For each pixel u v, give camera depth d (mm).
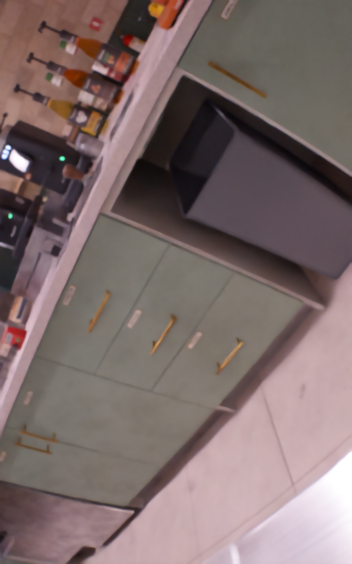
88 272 1286
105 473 1917
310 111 1066
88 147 1386
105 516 2149
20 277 1566
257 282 1371
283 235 1337
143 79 1104
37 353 1450
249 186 1224
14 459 1803
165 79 980
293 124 1084
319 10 915
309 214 1303
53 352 1454
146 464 1900
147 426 1734
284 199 1262
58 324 1387
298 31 943
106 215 1197
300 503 139
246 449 1598
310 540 128
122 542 2233
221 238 1487
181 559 1678
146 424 1726
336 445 1210
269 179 1218
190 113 1711
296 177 1224
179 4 952
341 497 125
